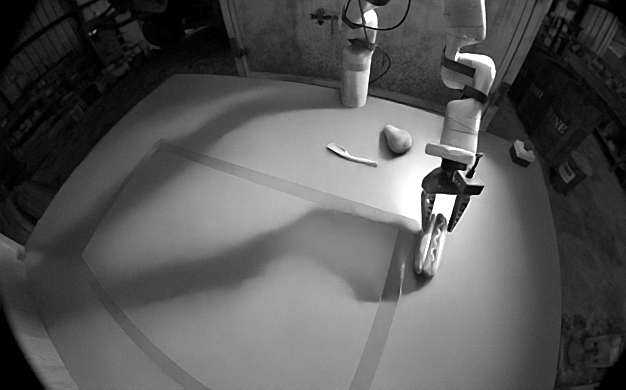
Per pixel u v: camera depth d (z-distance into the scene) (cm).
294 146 63.6
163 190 56.0
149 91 282.1
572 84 135.0
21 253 37.2
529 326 31.7
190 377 29.9
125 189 56.8
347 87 68.1
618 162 148.0
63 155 213.4
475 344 32.1
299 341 35.5
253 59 151.8
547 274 37.6
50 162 208.5
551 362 25.2
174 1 356.1
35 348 18.5
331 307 39.2
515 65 86.4
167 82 98.9
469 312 36.2
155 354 31.5
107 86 340.8
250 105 77.1
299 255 45.4
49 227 47.5
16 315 19.4
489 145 63.4
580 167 120.5
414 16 93.2
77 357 26.1
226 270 43.4
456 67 31.0
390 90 138.3
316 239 47.4
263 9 115.1
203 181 57.4
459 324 35.1
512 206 49.7
